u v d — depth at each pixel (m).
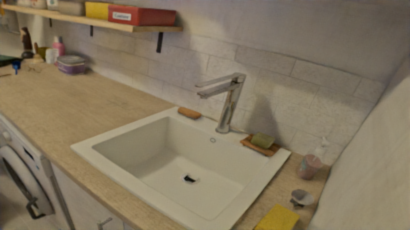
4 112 0.781
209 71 0.893
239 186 0.835
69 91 1.033
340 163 0.643
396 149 0.299
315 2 0.603
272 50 0.736
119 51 1.140
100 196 0.514
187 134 0.893
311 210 0.555
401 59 0.542
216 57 0.852
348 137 0.691
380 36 0.549
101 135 0.724
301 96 0.732
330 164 0.758
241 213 0.509
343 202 0.384
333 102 0.680
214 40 0.827
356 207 0.311
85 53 1.321
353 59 0.609
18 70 1.209
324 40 0.634
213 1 0.775
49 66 1.337
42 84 1.068
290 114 0.778
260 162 0.755
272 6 0.675
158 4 0.908
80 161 0.616
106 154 0.734
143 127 0.826
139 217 0.478
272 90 0.782
